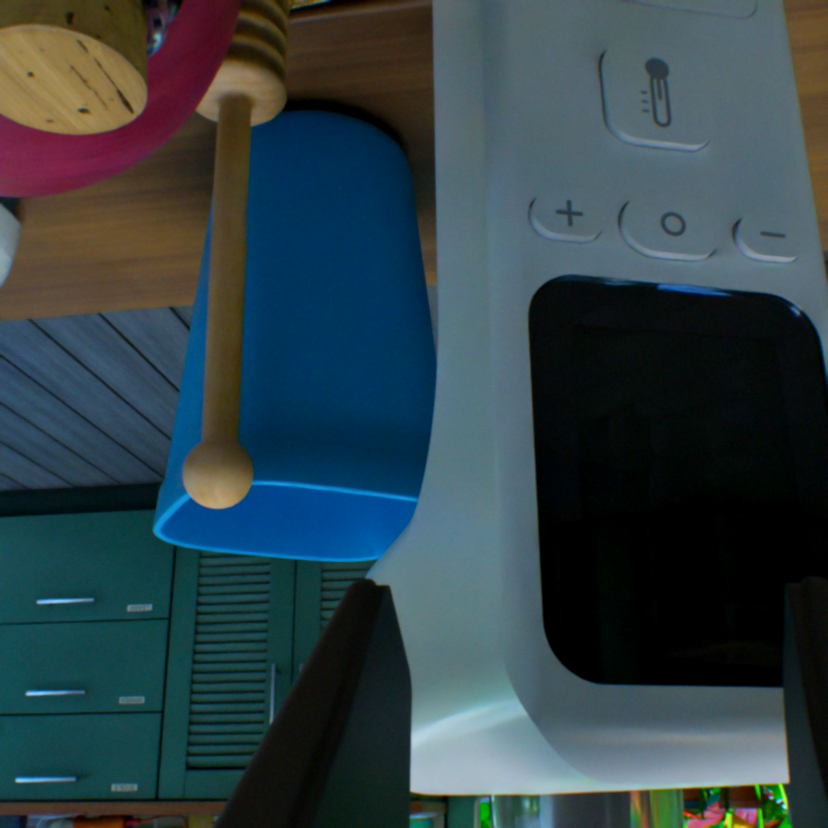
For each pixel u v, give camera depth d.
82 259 0.335
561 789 0.137
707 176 0.128
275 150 0.253
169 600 2.941
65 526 3.073
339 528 0.282
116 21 0.092
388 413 0.232
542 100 0.126
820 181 0.295
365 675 0.075
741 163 0.129
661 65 0.130
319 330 0.233
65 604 2.991
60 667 2.931
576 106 0.127
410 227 0.261
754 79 0.134
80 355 2.257
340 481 0.220
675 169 0.127
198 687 2.848
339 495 0.284
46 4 0.089
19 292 0.356
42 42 0.089
